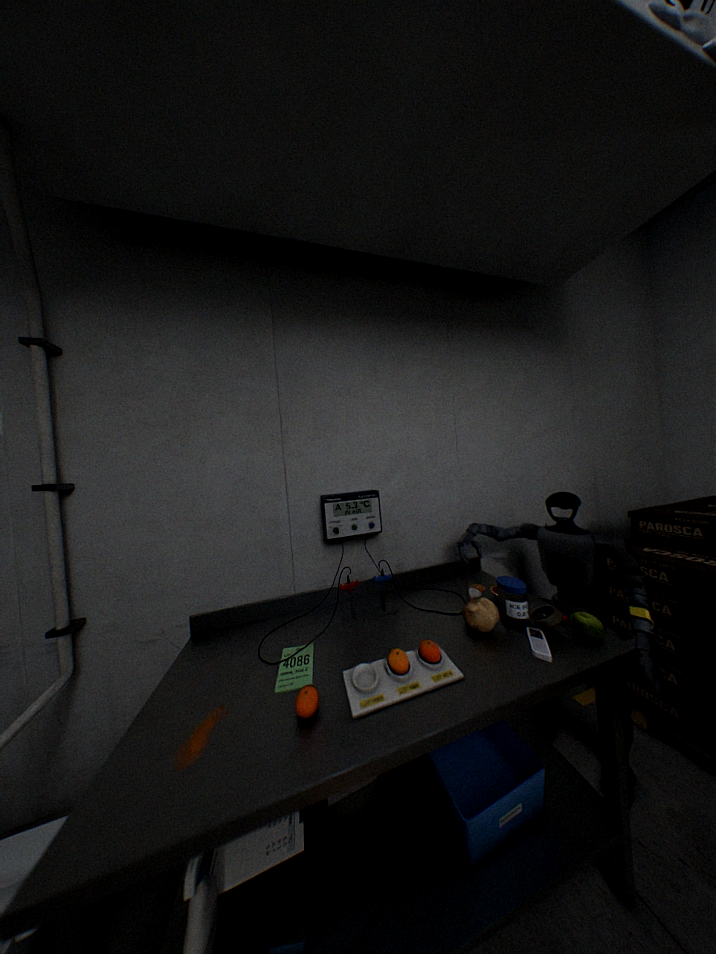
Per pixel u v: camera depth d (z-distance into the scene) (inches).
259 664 26.71
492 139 25.62
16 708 29.99
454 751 33.64
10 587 30.03
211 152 24.82
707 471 59.33
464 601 35.47
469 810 27.78
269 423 38.63
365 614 34.18
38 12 16.97
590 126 25.25
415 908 21.94
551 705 43.29
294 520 39.42
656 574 38.02
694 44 21.02
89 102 21.03
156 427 34.48
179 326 35.48
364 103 22.39
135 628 33.41
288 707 21.38
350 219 32.46
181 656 29.03
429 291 47.06
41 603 30.79
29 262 27.56
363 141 24.95
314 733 19.02
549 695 21.45
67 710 31.30
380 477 43.62
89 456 32.37
